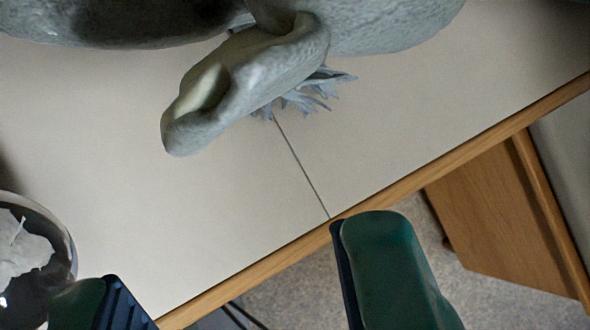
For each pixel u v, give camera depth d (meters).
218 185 0.459
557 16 0.567
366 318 0.118
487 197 1.445
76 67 0.412
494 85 0.547
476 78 0.539
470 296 1.787
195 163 0.450
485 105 0.546
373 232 0.134
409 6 0.286
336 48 0.299
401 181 0.521
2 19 0.339
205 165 0.453
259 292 1.529
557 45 0.571
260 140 0.468
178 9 0.338
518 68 0.556
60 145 0.413
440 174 0.535
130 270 0.440
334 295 1.612
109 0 0.340
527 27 0.555
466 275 1.773
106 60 0.419
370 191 0.509
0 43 0.393
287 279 1.555
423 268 0.136
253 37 0.307
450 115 0.533
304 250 0.492
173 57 0.436
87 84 0.416
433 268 1.726
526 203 1.366
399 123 0.514
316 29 0.268
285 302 1.559
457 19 0.525
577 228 1.282
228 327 1.326
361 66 0.495
